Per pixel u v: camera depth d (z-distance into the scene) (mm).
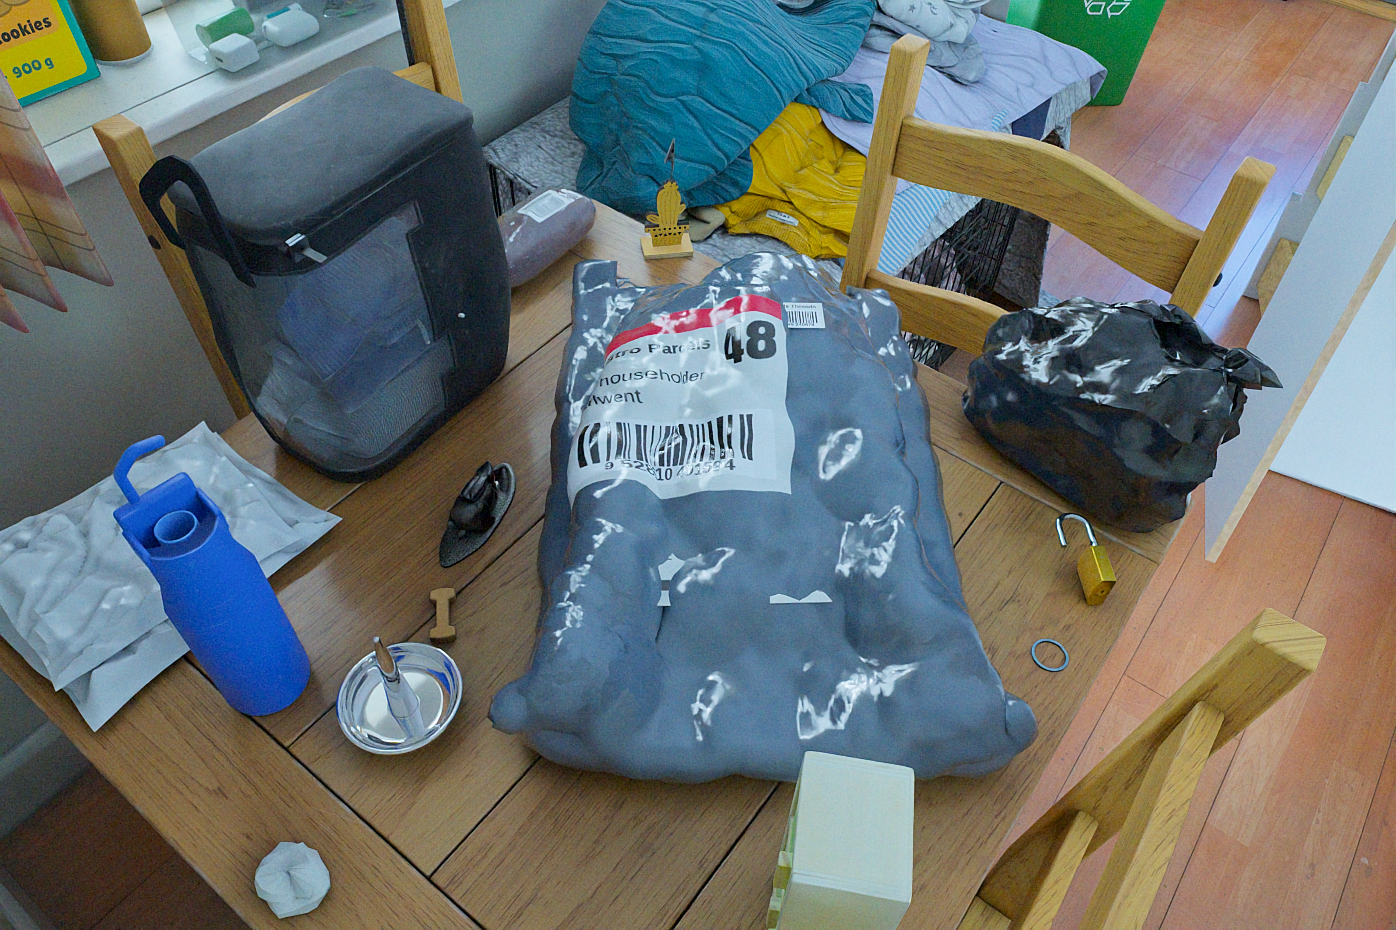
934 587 800
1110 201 1025
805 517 854
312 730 808
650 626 803
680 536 847
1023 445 988
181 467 899
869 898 539
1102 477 929
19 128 921
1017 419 966
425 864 743
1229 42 3232
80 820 1497
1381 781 1603
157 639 830
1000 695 772
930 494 970
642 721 761
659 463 865
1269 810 1566
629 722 752
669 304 953
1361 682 1720
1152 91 3011
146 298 1256
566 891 733
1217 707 655
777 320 916
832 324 945
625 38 1423
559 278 1188
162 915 1414
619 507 823
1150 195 2654
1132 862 564
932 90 1583
